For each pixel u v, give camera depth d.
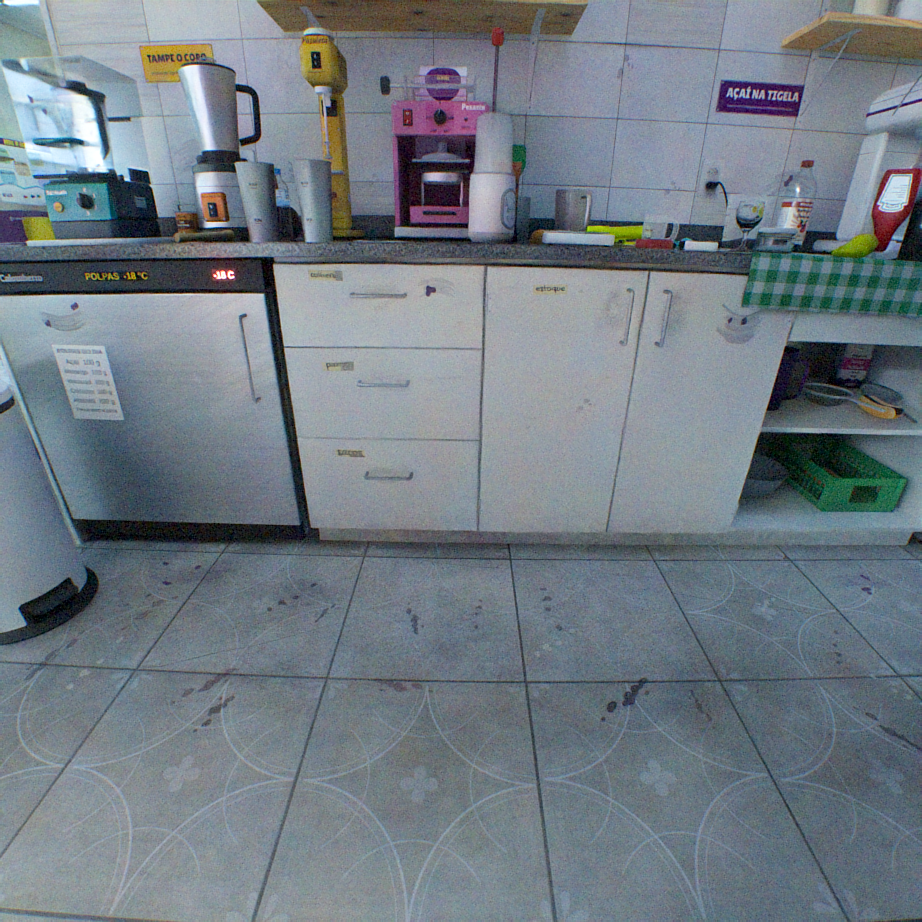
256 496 1.408
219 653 1.128
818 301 1.114
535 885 0.722
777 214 1.610
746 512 1.554
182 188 1.584
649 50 1.409
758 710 1.007
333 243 1.073
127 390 1.261
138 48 1.405
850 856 0.749
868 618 1.255
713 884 0.720
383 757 0.910
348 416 1.297
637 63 1.425
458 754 0.919
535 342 1.206
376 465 1.363
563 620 1.255
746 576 1.421
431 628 1.225
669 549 1.543
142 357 1.221
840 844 0.766
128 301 1.157
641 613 1.279
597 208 1.613
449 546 1.545
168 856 0.742
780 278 1.092
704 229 1.614
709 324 1.181
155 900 0.687
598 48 1.409
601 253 1.078
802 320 1.173
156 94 1.461
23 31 4.211
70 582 1.241
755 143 1.516
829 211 1.602
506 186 1.103
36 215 4.493
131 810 0.802
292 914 0.680
